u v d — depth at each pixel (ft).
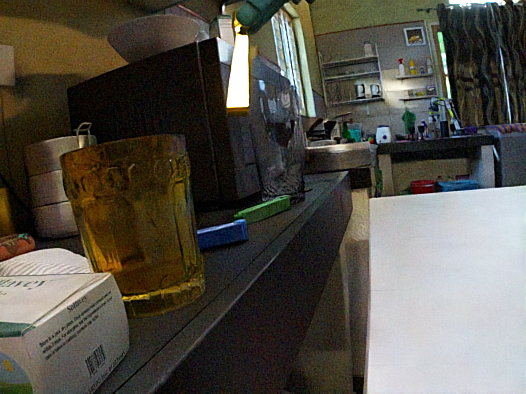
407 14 12.992
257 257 0.920
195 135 1.760
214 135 1.727
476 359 0.384
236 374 0.627
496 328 0.437
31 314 0.351
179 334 0.546
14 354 0.308
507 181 11.038
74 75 2.400
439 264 0.722
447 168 13.831
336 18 14.011
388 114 14.189
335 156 3.366
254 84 2.103
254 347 0.722
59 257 1.138
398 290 0.637
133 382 0.419
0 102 1.794
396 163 14.519
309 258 1.278
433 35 12.833
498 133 10.957
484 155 11.199
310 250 1.303
